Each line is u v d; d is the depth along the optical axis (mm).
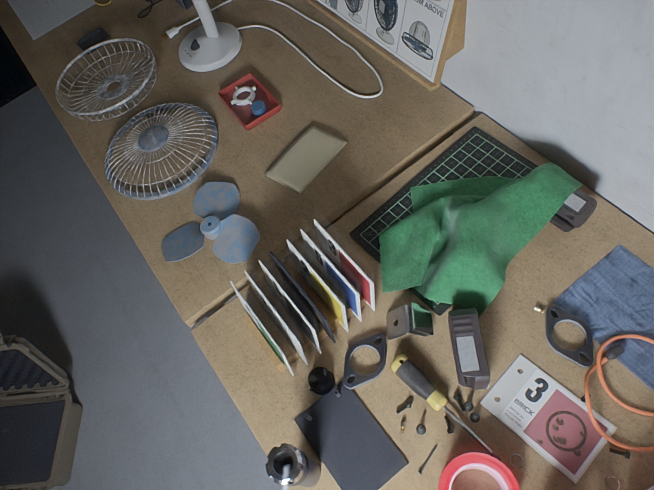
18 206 2454
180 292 993
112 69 1380
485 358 754
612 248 877
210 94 1258
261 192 1078
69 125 1298
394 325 866
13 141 2698
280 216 1038
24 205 2449
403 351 855
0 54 3125
